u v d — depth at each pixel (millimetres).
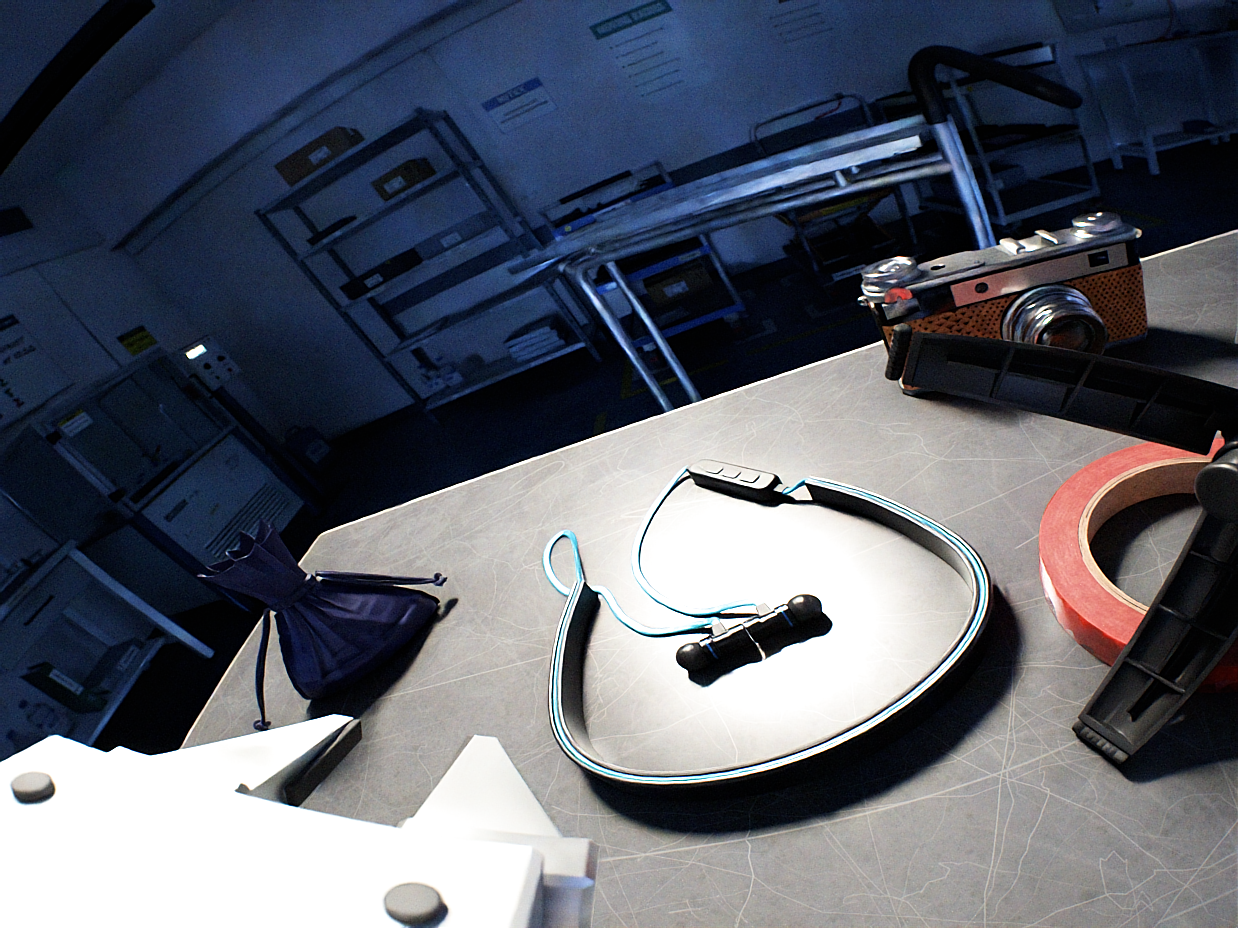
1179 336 226
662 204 1103
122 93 2309
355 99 2646
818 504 255
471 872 53
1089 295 229
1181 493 164
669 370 2673
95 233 2930
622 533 303
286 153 2840
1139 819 95
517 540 342
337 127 2455
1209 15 1764
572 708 205
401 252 3261
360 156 2639
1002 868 103
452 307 3492
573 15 2348
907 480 242
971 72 528
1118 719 115
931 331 263
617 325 1237
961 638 151
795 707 175
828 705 170
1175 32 1848
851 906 112
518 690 235
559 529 332
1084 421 122
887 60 2385
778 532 252
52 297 2615
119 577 2361
